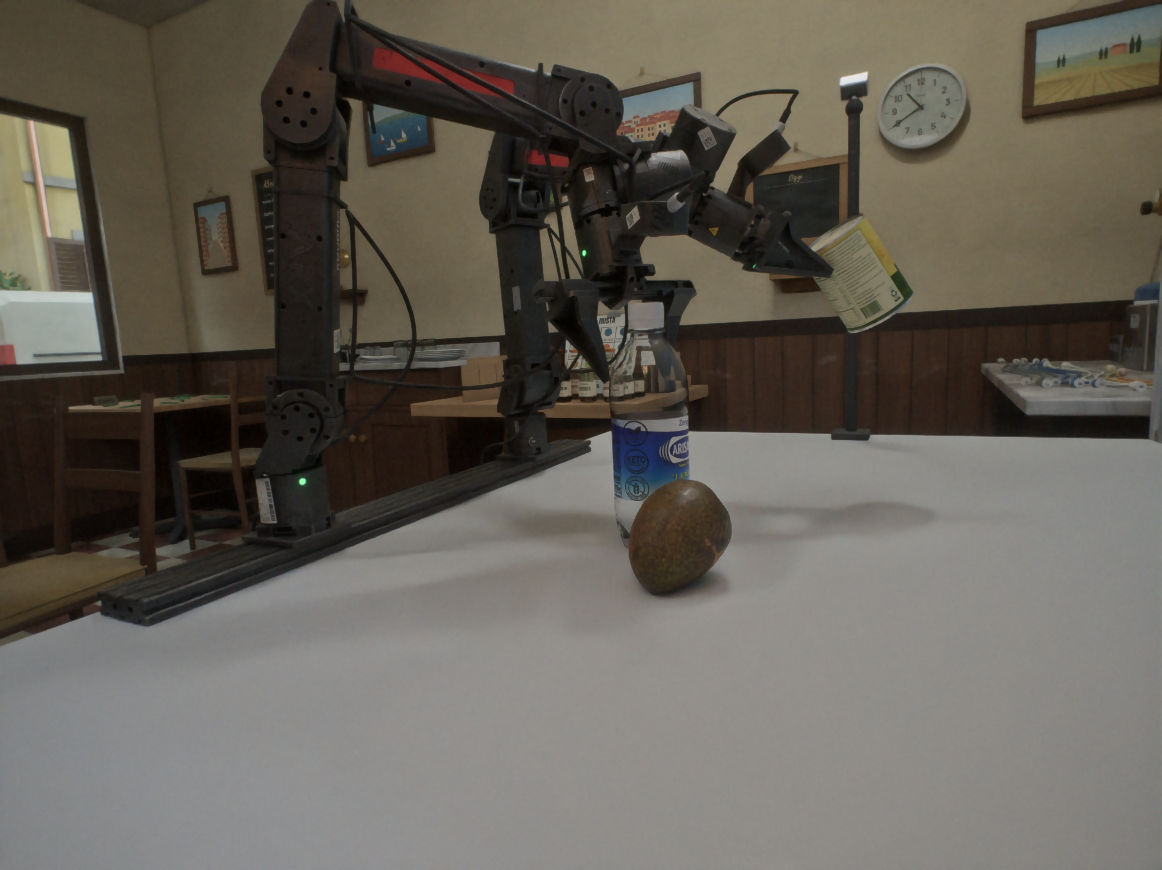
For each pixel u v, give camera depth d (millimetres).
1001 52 2080
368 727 340
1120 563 513
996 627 417
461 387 666
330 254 588
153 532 1658
